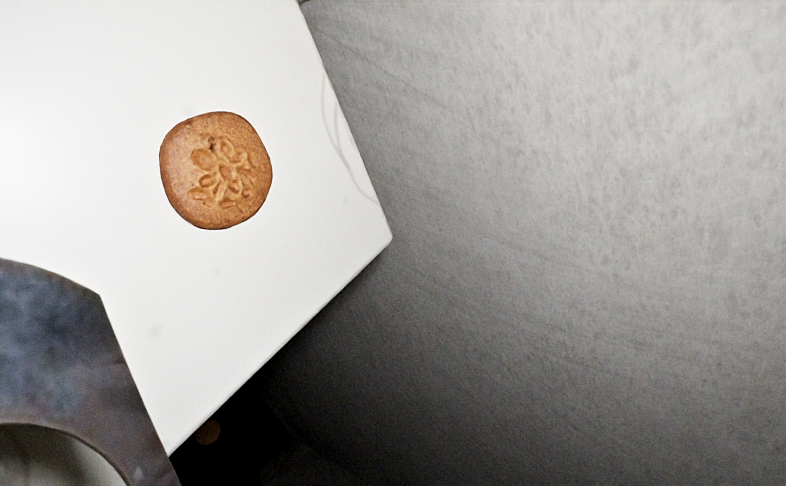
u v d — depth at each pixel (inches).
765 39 5.97
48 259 4.42
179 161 5.24
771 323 8.41
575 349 12.59
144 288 5.25
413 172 12.34
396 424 25.38
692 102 7.07
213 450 35.21
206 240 5.84
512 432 17.79
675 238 8.73
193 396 5.82
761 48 6.05
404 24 9.64
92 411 2.27
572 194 9.70
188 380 5.76
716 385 10.18
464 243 12.81
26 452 4.36
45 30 4.21
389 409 24.52
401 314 17.35
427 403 20.97
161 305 5.42
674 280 9.30
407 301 16.52
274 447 46.64
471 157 10.82
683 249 8.76
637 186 8.62
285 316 6.94
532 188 10.27
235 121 5.79
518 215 11.01
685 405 11.19
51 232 4.42
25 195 4.22
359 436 31.73
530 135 9.48
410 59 10.13
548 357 13.55
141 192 5.13
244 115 6.11
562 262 11.02
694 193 7.96
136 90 4.96
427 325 16.69
